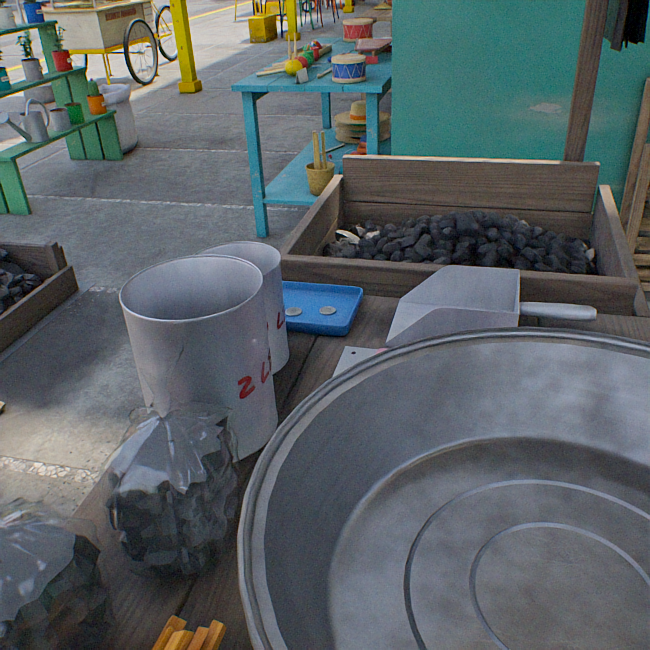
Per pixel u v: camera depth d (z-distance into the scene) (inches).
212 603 21.81
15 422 81.22
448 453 14.21
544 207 57.29
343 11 488.50
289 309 38.35
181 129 205.27
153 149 187.07
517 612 10.85
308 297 39.74
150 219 139.17
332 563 11.82
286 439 11.86
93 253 125.07
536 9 90.37
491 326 32.66
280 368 33.38
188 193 152.49
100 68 316.48
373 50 123.77
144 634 20.94
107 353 94.03
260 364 26.74
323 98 163.24
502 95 97.20
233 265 28.38
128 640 20.79
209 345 24.50
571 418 14.28
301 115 214.38
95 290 111.73
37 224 139.72
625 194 98.14
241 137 193.59
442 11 93.46
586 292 37.22
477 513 12.72
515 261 46.27
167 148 187.30
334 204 58.88
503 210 58.37
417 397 14.06
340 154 146.86
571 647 10.28
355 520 12.71
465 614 10.86
